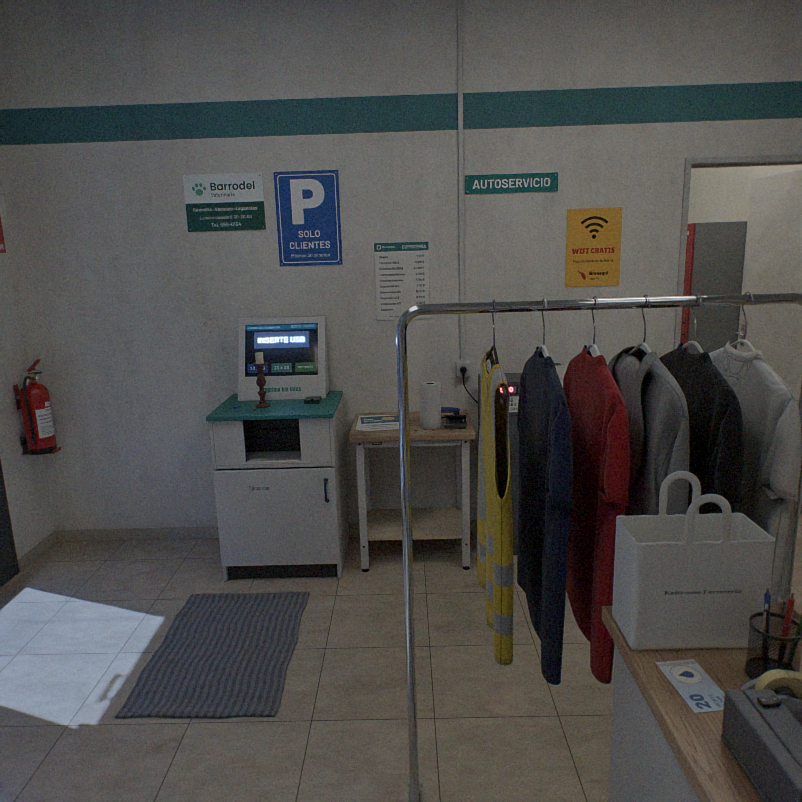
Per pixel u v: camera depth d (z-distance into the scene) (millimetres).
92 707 2535
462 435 3331
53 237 3647
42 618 3177
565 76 3442
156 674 2714
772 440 1400
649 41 3401
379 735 2342
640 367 1468
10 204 3611
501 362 3773
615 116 3481
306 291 3697
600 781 2112
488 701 2500
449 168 3547
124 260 3671
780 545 1405
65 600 3338
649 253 3633
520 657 2761
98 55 3443
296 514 3373
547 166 3539
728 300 1490
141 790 2133
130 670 2755
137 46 3432
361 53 3428
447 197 3579
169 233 3636
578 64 3428
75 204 3608
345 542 3733
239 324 3649
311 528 3389
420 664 2735
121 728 2417
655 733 1163
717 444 1376
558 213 3592
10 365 3619
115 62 3450
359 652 2830
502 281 3674
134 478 3949
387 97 3473
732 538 1299
